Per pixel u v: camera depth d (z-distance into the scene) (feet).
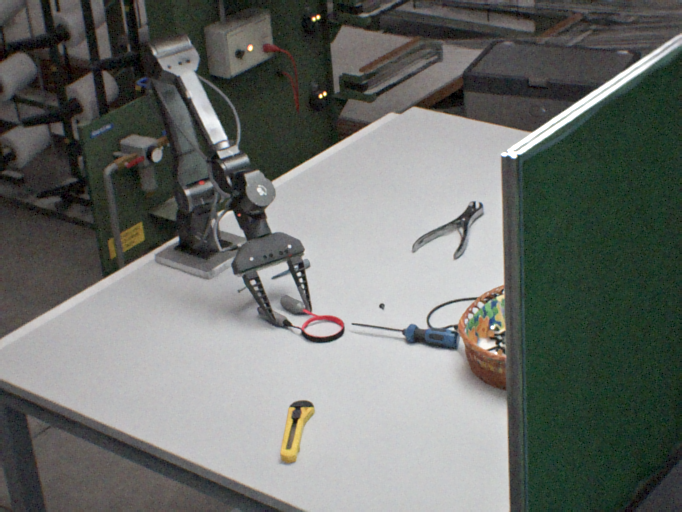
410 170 10.685
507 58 13.757
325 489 7.378
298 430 7.772
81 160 16.924
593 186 5.991
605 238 6.233
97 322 9.032
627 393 6.776
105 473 12.665
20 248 16.605
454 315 8.809
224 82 14.767
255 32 14.536
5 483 12.637
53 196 16.602
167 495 12.326
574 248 5.962
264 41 14.683
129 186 13.729
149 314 9.075
